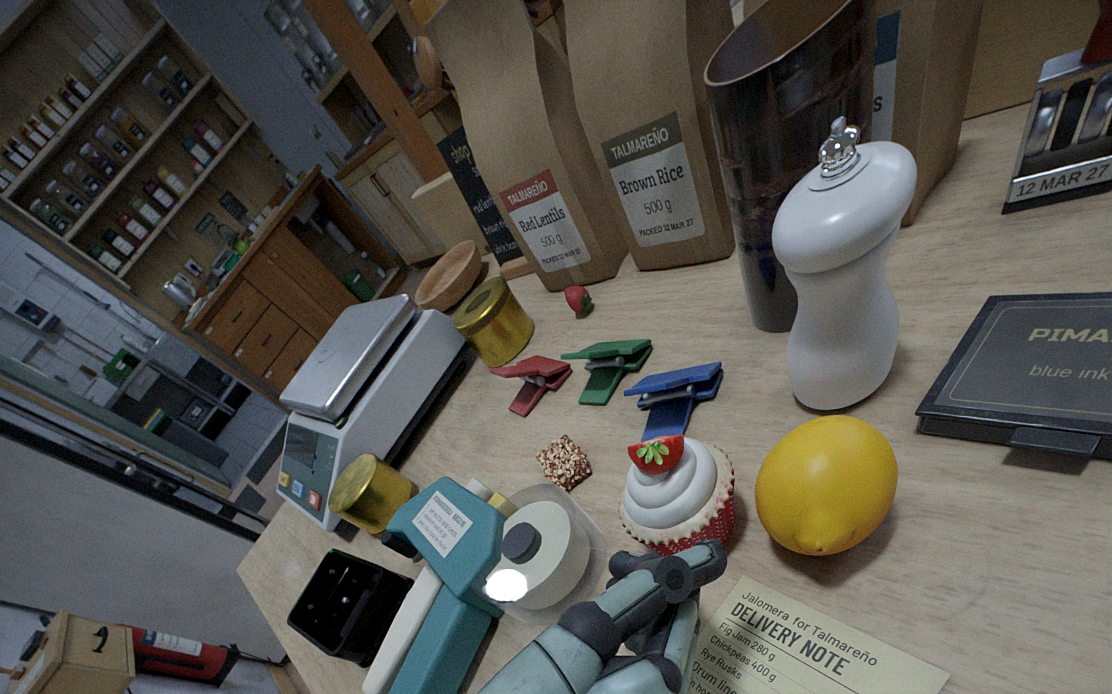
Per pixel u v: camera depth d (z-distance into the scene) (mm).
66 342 4865
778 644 203
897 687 173
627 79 272
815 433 167
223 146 3305
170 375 5124
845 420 167
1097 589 156
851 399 227
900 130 229
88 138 2955
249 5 3134
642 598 132
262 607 516
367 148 2984
